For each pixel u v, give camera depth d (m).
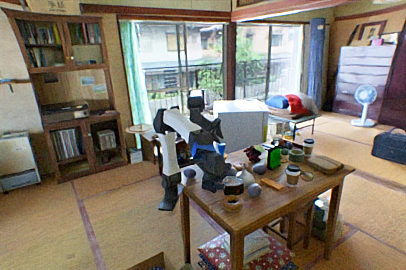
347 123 4.482
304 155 1.591
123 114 3.333
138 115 3.499
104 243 1.882
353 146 3.478
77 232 2.007
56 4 2.406
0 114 2.624
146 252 1.786
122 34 3.060
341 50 4.798
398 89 4.062
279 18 4.417
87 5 2.761
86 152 2.818
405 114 4.060
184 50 3.688
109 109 3.086
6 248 1.900
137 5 3.067
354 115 4.869
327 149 3.412
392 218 2.046
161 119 0.988
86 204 2.375
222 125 2.173
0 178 2.561
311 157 1.570
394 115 4.179
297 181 1.235
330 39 5.356
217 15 3.693
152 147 3.043
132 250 1.808
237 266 1.095
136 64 3.287
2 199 2.524
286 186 1.256
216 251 1.554
